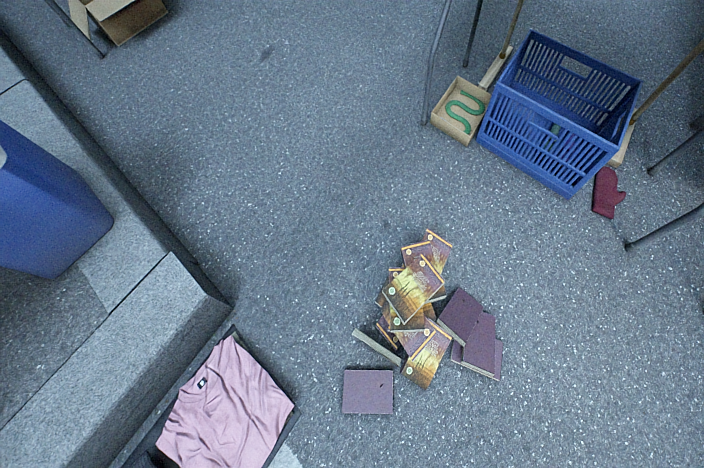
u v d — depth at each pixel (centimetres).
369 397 72.4
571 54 91.6
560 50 92.9
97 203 81.1
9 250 64.7
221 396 68.9
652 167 97.9
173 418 68.6
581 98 98.3
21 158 63.7
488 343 74.5
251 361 74.5
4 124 71.1
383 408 71.4
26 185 62.1
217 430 66.4
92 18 130.8
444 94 110.3
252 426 67.4
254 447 66.1
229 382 70.7
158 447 67.4
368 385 73.4
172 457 66.4
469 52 118.1
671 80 89.6
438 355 72.5
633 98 82.3
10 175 59.4
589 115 100.3
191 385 71.9
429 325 68.1
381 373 74.4
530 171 98.8
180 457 66.3
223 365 73.4
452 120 111.3
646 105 98.1
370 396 72.4
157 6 140.2
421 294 65.7
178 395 72.1
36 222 66.4
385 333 78.5
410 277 67.9
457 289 82.3
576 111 102.3
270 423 68.2
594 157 80.5
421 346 67.6
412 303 64.4
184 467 65.2
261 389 71.1
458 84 116.8
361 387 73.3
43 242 69.3
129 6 131.7
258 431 67.1
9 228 63.0
